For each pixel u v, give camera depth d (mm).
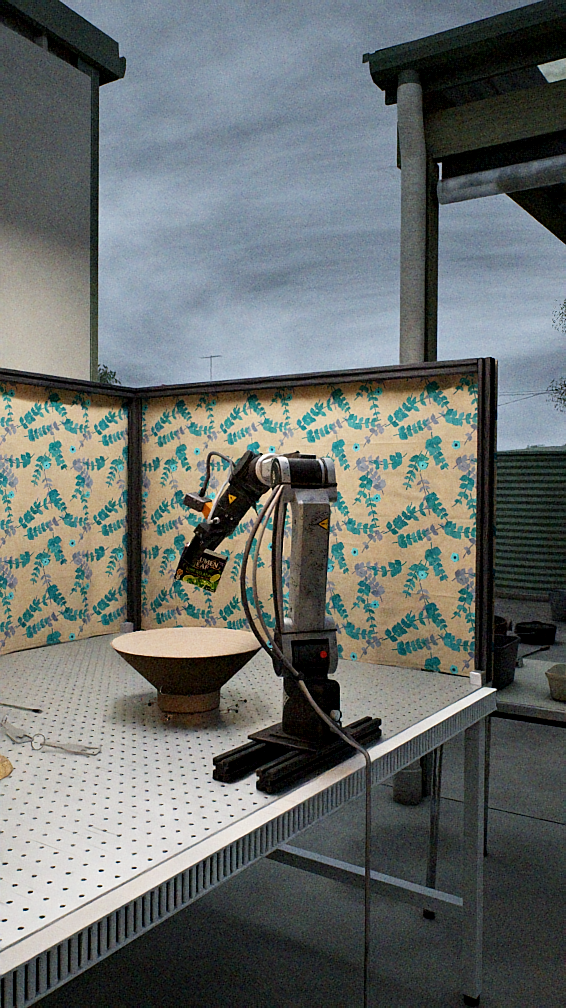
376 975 1907
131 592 2400
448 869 2443
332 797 1181
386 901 2250
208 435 2280
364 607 1991
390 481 1959
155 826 1016
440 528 1891
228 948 2014
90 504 2302
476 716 1651
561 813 2875
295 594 1255
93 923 798
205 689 1520
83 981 1875
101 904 831
